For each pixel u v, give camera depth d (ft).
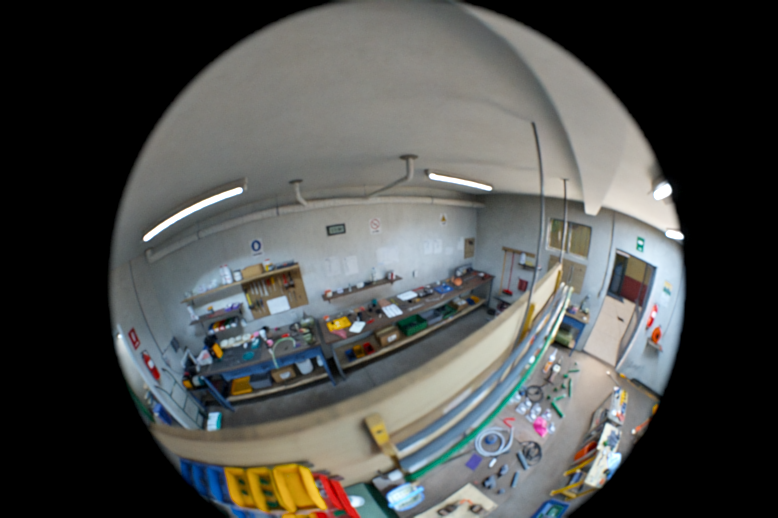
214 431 0.536
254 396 6.084
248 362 4.976
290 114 1.152
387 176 5.888
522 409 3.054
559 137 1.234
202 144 0.685
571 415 3.602
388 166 4.485
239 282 5.360
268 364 5.520
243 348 5.667
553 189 4.904
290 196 6.102
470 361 1.798
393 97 1.242
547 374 3.857
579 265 6.432
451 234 11.465
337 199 6.510
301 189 5.706
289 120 1.271
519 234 9.713
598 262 5.263
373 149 2.999
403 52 0.510
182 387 2.927
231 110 0.544
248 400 5.728
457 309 12.195
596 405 3.078
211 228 4.016
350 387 7.537
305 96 0.920
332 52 0.408
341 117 1.563
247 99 0.544
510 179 5.157
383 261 9.450
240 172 2.147
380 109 1.499
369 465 1.694
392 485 1.958
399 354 9.627
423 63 0.649
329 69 0.618
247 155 1.666
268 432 0.785
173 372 2.702
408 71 0.778
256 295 6.430
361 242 8.501
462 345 1.718
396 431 1.554
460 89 0.990
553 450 2.652
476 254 13.427
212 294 5.148
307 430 0.910
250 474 0.575
